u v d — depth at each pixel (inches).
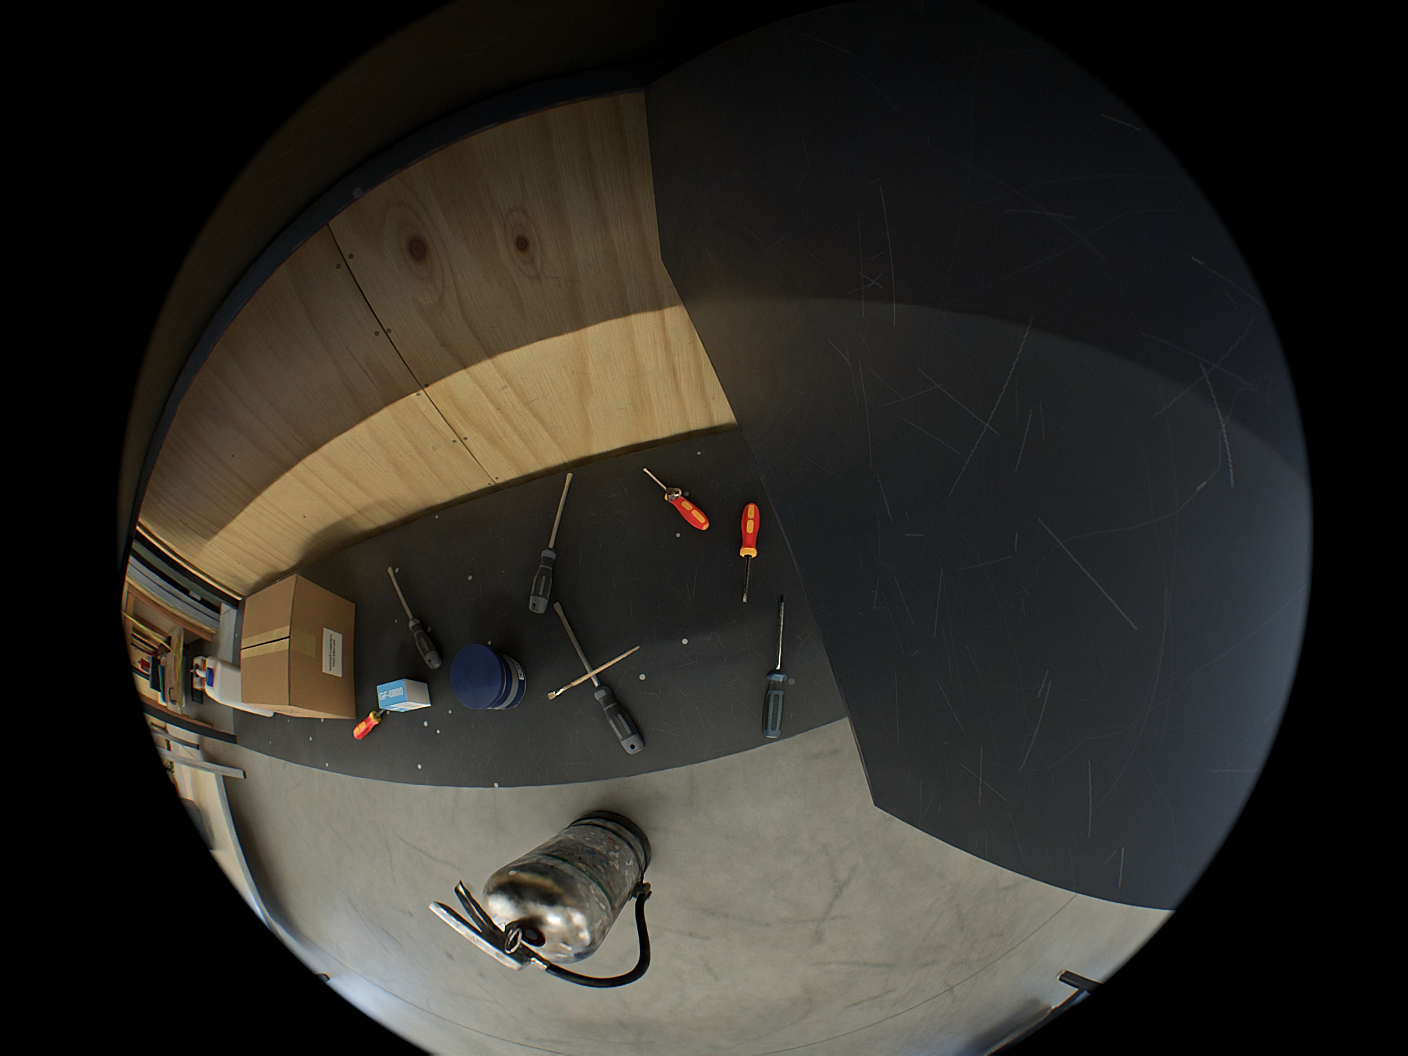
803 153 2.54
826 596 6.29
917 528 3.30
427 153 5.94
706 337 10.23
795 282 4.10
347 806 20.53
